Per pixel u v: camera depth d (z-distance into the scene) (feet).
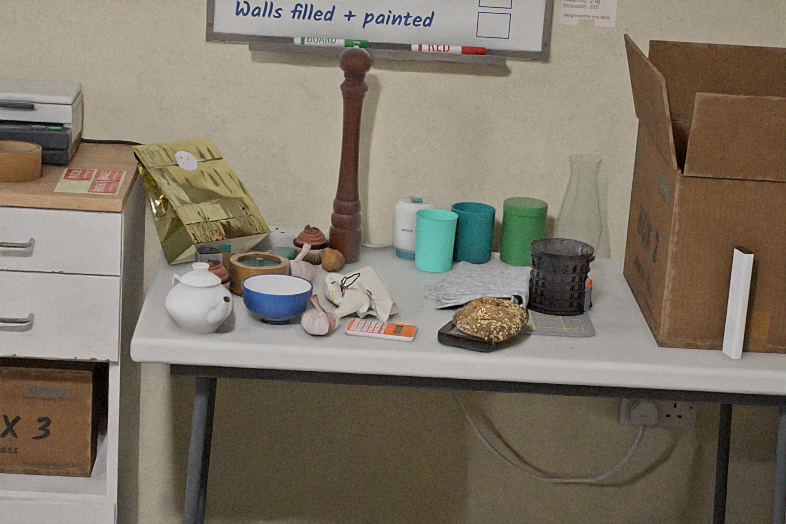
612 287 10.870
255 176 11.366
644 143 10.634
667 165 9.898
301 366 9.551
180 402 11.769
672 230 9.700
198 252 10.322
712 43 10.824
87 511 10.547
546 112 11.297
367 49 10.949
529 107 11.286
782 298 9.821
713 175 9.600
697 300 9.812
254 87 11.210
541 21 11.095
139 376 11.614
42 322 10.223
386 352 9.555
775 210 9.683
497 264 11.171
